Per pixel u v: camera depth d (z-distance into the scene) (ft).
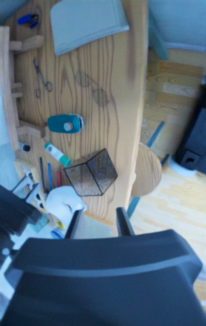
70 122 0.912
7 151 1.941
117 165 1.037
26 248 0.209
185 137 2.277
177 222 3.794
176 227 3.895
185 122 2.588
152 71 2.463
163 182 3.509
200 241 3.580
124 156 0.969
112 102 0.833
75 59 0.809
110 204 1.284
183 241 0.209
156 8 0.896
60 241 0.232
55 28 0.693
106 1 0.494
